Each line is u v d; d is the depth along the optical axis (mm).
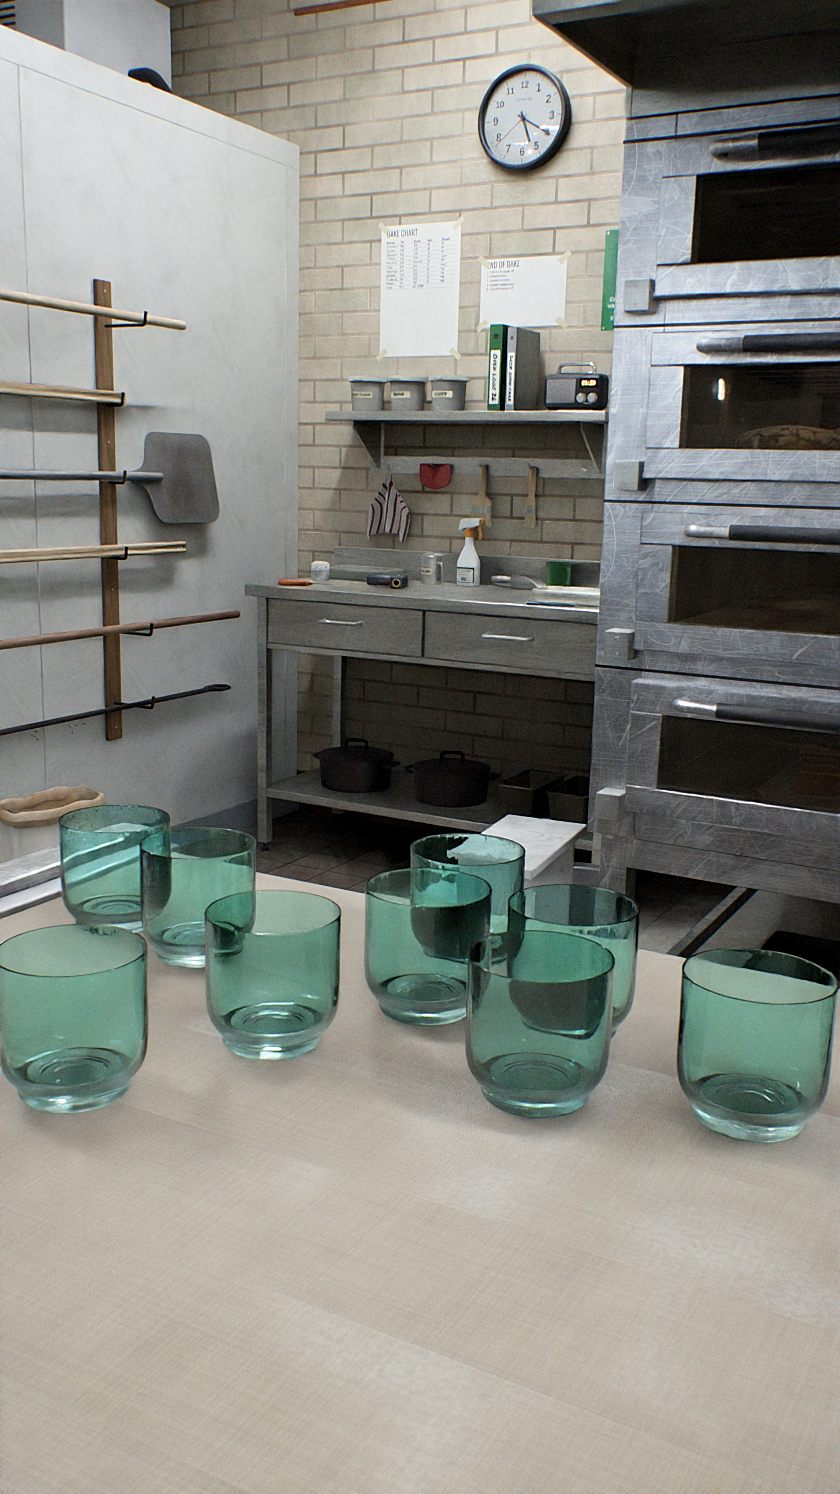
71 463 3775
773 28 2270
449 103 4262
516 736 4529
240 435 4444
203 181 4129
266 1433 519
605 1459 510
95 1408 530
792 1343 581
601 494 4236
